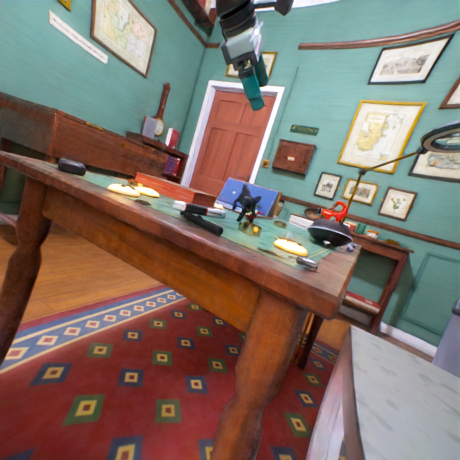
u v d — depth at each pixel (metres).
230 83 3.285
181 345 1.354
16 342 1.100
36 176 0.573
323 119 2.769
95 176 0.735
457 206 2.267
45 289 1.494
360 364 0.401
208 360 1.305
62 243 2.199
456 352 1.222
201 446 0.898
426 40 2.414
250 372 0.369
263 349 0.361
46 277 1.617
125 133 2.905
